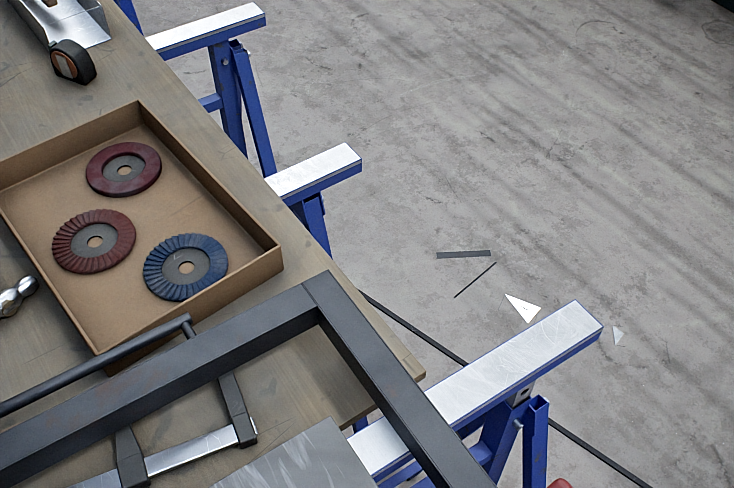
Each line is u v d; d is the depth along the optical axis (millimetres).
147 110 1135
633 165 2305
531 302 1960
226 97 1537
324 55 2673
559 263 2048
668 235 2117
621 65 2643
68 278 984
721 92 2545
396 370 787
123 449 812
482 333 1896
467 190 2230
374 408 878
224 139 1171
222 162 1136
